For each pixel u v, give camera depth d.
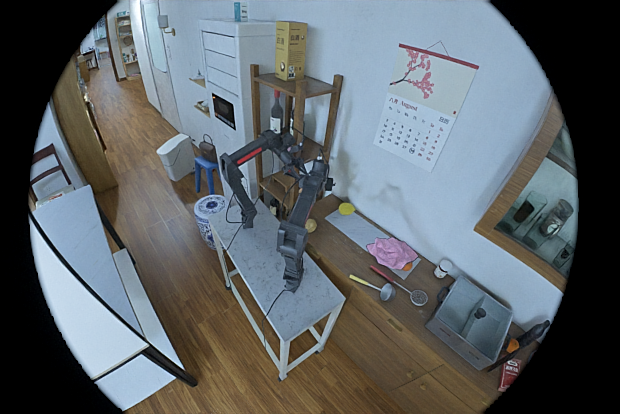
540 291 0.845
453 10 0.704
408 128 1.030
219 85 1.494
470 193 0.946
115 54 5.570
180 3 2.051
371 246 1.264
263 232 1.301
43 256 0.410
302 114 1.100
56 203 1.289
